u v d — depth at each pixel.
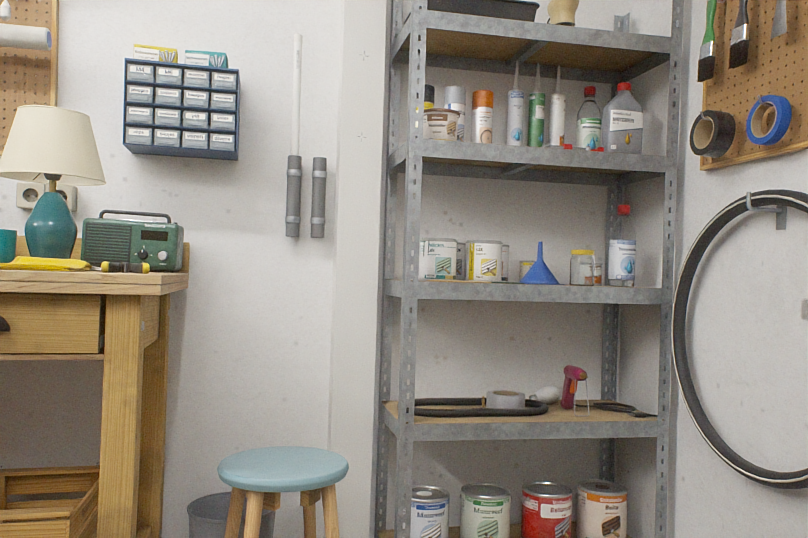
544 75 2.283
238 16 2.089
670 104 2.012
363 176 2.073
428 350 2.224
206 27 2.070
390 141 2.176
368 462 2.084
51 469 1.878
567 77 2.300
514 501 2.291
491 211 2.266
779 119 1.578
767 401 1.692
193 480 2.072
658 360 2.141
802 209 1.527
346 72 2.060
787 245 1.645
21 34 1.850
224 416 2.090
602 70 2.321
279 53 2.116
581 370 2.039
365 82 2.072
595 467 2.352
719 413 1.861
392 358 2.199
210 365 2.080
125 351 1.486
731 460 1.719
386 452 2.181
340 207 2.059
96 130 2.007
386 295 2.177
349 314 2.068
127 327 1.486
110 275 1.440
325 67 2.146
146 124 1.894
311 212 2.108
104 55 2.011
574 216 2.329
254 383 2.108
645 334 2.215
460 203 2.243
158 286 1.461
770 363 1.686
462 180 2.244
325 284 2.151
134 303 1.489
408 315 1.851
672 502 2.054
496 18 1.899
